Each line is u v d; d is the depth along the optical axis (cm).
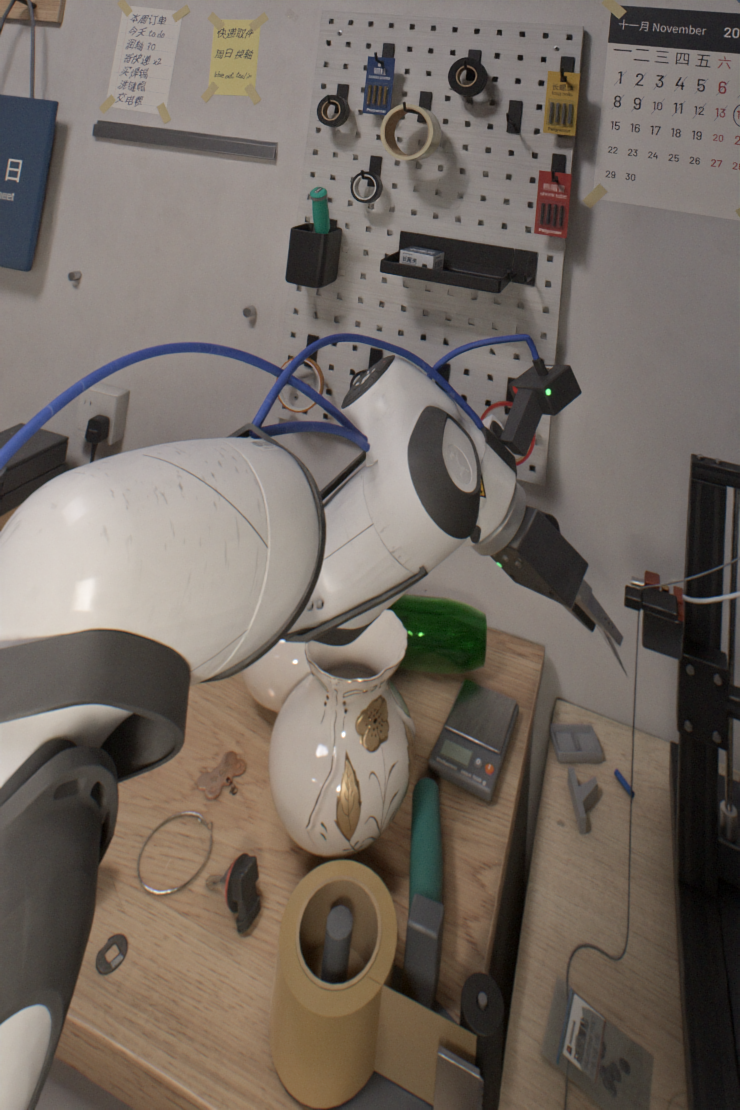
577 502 110.0
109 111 144.5
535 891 81.5
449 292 119.8
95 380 44.2
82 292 140.8
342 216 124.8
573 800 90.9
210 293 132.7
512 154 119.6
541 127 116.7
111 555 32.2
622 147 114.6
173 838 76.9
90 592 31.3
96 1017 64.4
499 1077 61.3
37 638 30.6
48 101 142.2
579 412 111.5
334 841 72.0
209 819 78.9
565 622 108.5
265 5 137.1
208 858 75.4
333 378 121.6
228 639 36.2
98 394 133.1
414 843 74.6
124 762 34.0
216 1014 64.8
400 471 58.2
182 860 75.1
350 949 68.6
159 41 143.0
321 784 73.0
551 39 118.0
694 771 80.0
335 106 127.5
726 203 109.1
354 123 126.4
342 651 84.2
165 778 82.7
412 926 66.7
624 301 111.6
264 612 38.0
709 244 109.1
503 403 109.8
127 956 67.9
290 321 125.2
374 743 75.9
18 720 29.0
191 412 130.8
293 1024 61.4
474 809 82.6
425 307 118.5
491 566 112.5
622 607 106.5
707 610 81.3
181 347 51.2
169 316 134.6
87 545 32.2
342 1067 60.6
